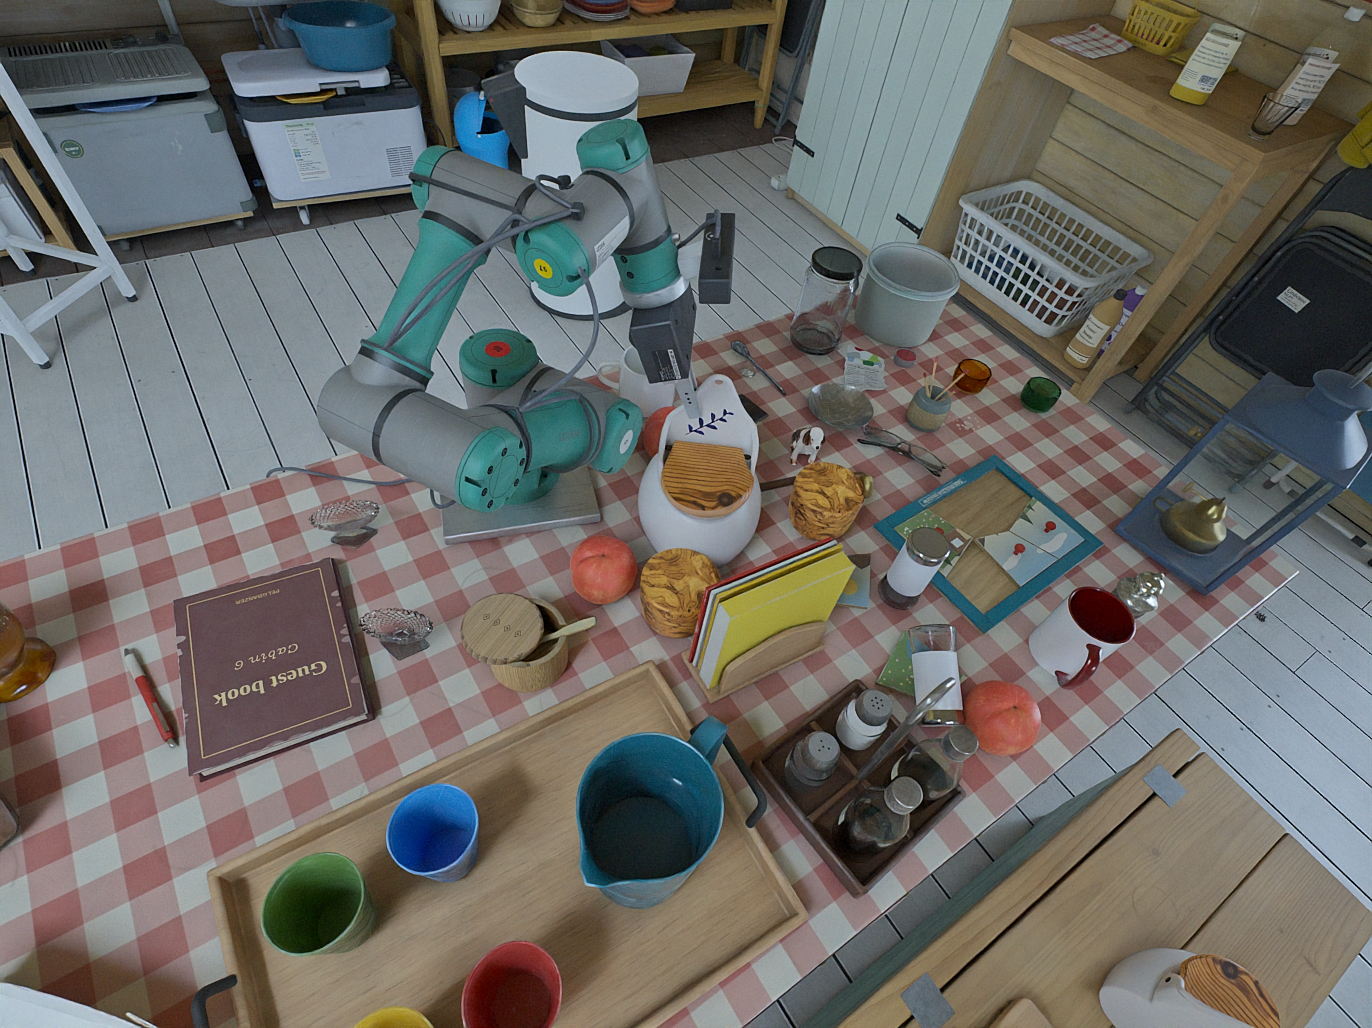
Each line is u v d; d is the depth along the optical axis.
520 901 0.669
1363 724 1.803
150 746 0.720
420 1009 0.611
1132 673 0.913
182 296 2.260
